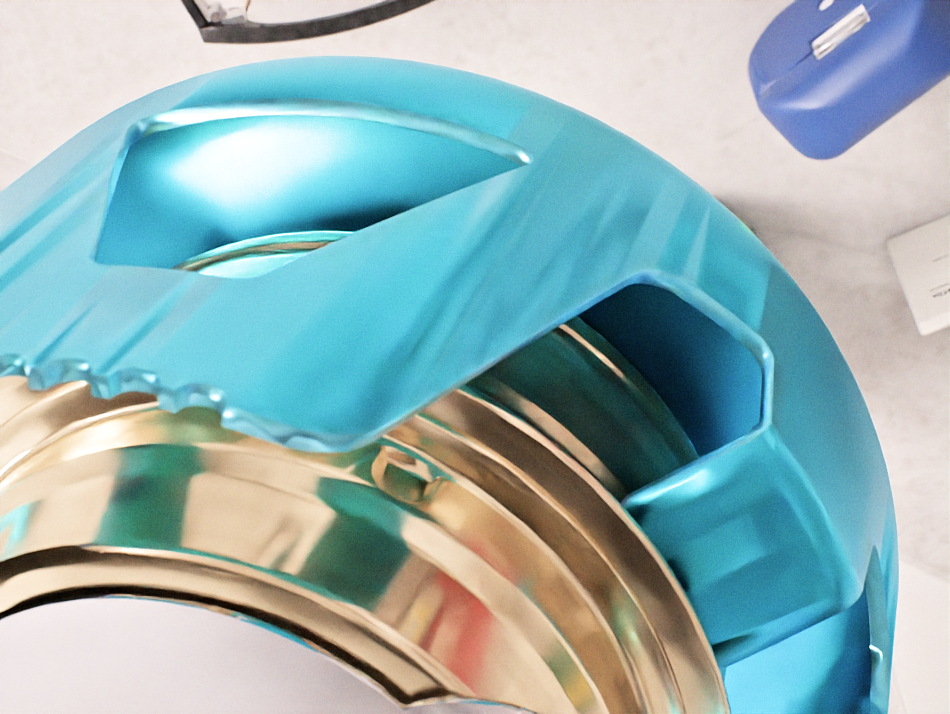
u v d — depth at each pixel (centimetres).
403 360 11.3
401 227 12.8
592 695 13.5
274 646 12.5
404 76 15.4
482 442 13.6
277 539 12.7
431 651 12.5
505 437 13.5
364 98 14.8
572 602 13.7
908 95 44.1
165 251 17.7
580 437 14.5
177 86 16.1
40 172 15.0
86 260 12.1
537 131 14.9
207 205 17.4
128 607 12.7
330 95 14.9
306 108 14.9
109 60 48.3
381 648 12.4
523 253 13.1
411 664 12.4
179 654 12.8
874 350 54.8
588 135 15.2
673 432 15.8
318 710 12.7
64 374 10.8
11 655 13.2
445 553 13.1
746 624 14.0
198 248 17.6
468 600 13.0
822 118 44.5
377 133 16.6
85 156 14.7
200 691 12.9
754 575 13.9
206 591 12.6
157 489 13.2
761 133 50.2
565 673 13.3
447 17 47.8
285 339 11.2
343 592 12.5
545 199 13.9
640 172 15.1
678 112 49.7
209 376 10.6
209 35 43.6
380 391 11.0
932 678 75.7
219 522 12.8
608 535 13.7
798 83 44.7
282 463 13.2
